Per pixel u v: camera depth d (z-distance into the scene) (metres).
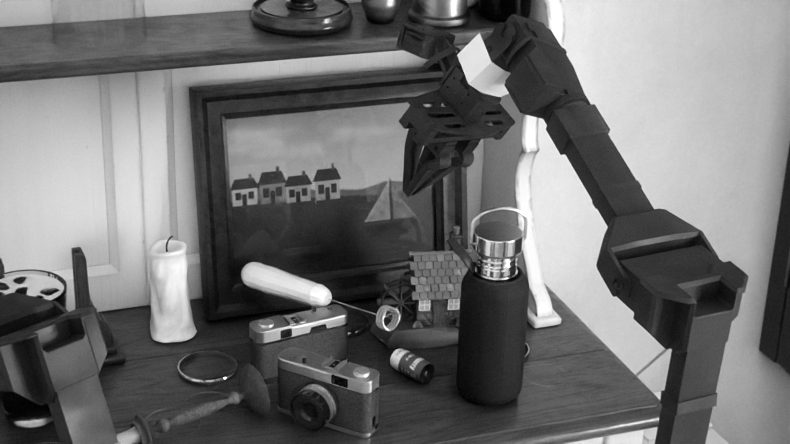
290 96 1.711
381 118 1.769
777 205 2.109
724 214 2.082
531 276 1.771
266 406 1.525
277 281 1.683
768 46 1.991
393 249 1.816
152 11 1.632
